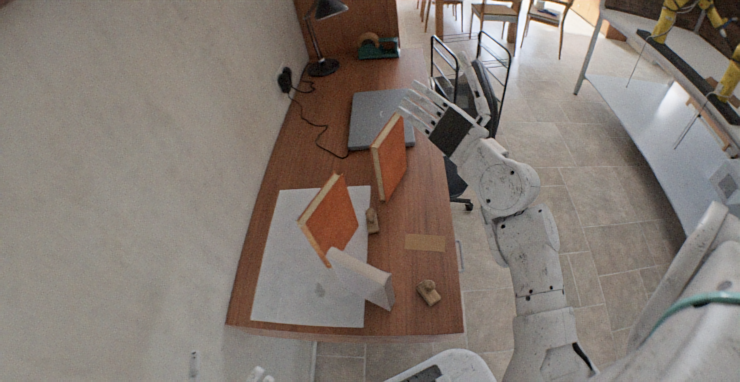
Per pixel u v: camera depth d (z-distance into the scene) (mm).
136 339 384
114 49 344
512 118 2152
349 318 656
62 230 271
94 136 331
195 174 609
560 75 2499
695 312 73
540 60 2689
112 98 360
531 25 3292
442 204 815
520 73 2543
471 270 1490
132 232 415
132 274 404
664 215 1471
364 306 671
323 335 657
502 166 382
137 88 415
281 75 1050
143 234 442
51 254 248
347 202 692
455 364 908
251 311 686
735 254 83
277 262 763
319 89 1241
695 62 1116
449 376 886
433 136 502
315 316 666
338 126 1066
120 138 387
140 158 439
